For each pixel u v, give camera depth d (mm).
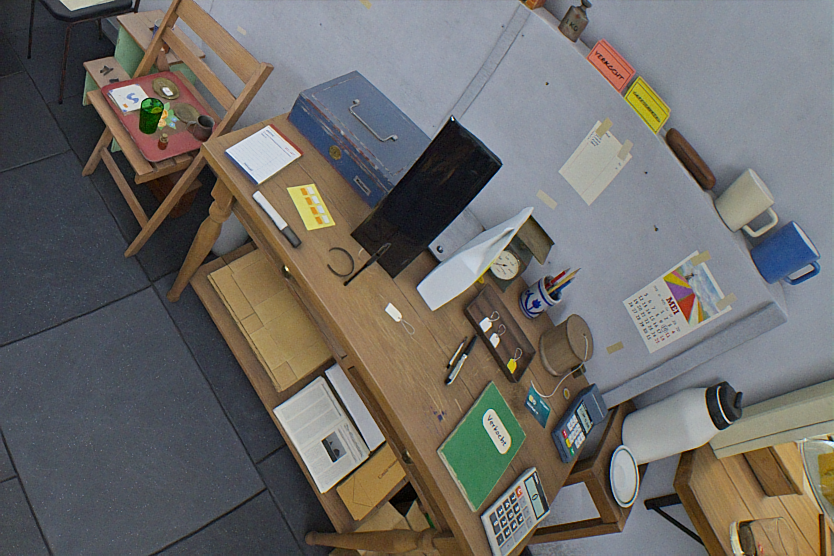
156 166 1289
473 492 443
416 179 633
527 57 622
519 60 642
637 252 421
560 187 600
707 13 245
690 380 292
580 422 441
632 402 422
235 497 1077
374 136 850
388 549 626
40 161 1908
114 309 1490
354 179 859
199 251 1204
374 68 1030
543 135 624
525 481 417
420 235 648
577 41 536
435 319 669
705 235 269
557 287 571
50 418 1255
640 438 333
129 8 1891
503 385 560
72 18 1795
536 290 617
